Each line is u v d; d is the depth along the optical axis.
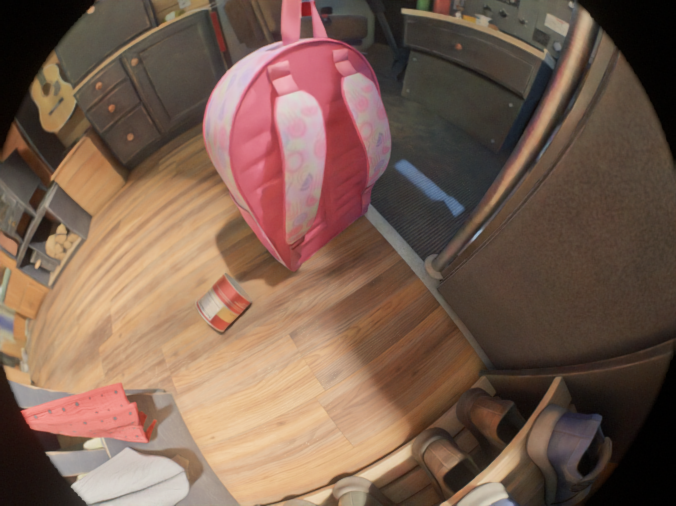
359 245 0.538
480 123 0.708
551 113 0.103
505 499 0.061
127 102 0.525
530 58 0.278
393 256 0.521
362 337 0.438
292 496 0.259
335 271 0.509
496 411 0.216
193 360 0.413
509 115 0.557
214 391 0.381
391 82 1.109
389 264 0.511
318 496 0.242
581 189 0.103
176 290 0.499
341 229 0.551
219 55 0.687
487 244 0.272
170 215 0.633
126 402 0.173
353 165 0.386
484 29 0.323
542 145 0.140
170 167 0.788
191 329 0.450
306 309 0.471
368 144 0.283
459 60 0.536
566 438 0.064
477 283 0.333
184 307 0.477
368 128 0.260
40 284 0.404
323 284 0.496
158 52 0.439
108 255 0.577
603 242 0.093
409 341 0.427
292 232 0.314
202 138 0.876
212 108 0.196
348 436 0.339
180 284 0.507
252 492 0.256
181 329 0.449
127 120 0.601
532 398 0.211
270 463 0.304
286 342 0.438
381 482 0.255
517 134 0.702
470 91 0.642
